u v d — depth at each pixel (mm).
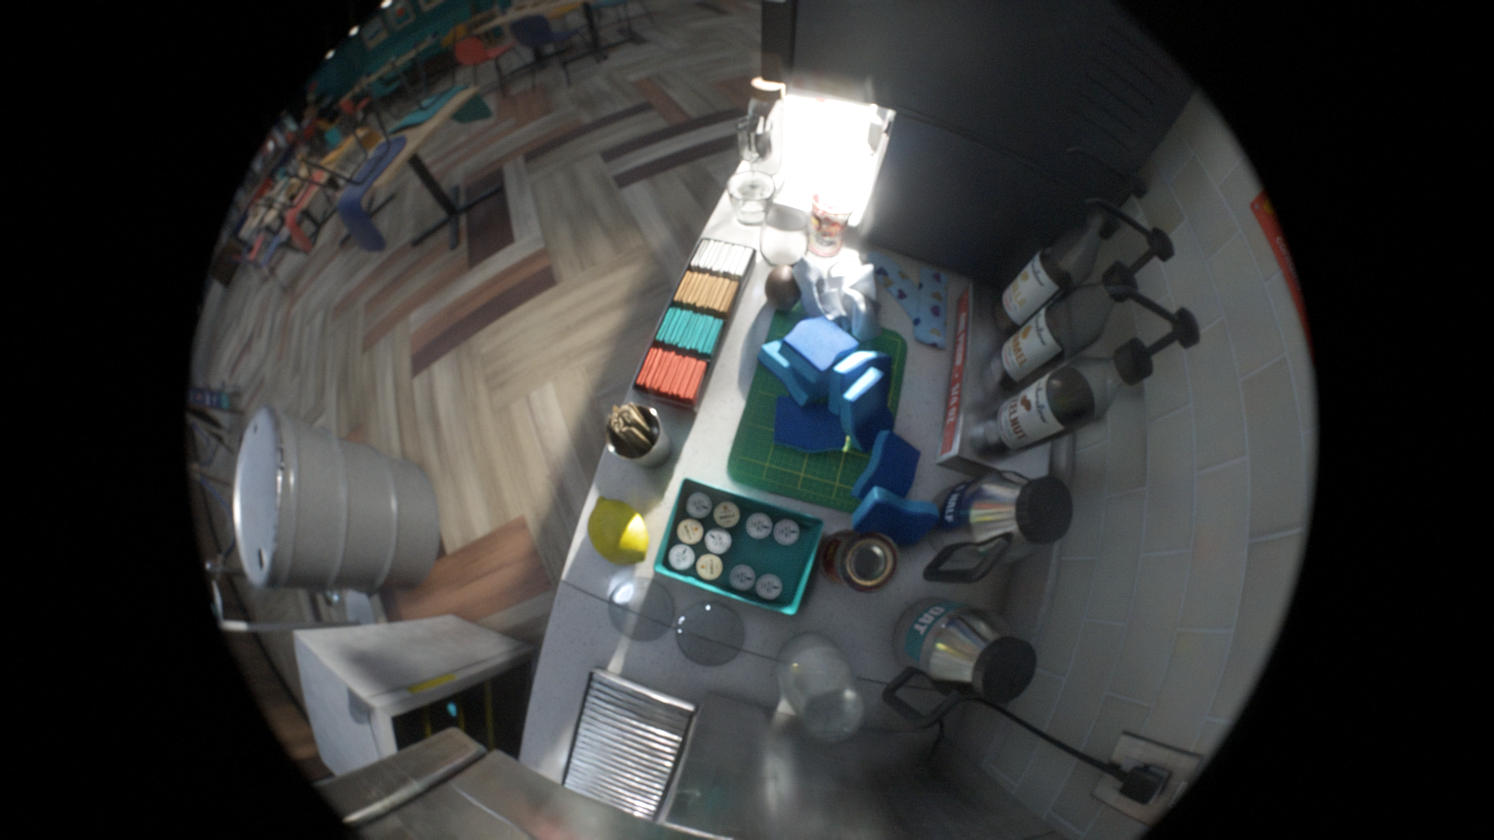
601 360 1565
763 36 337
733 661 504
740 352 622
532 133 2068
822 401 598
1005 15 194
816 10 282
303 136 2922
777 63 375
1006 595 514
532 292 1667
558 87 2274
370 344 1639
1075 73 213
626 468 576
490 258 1742
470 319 1642
